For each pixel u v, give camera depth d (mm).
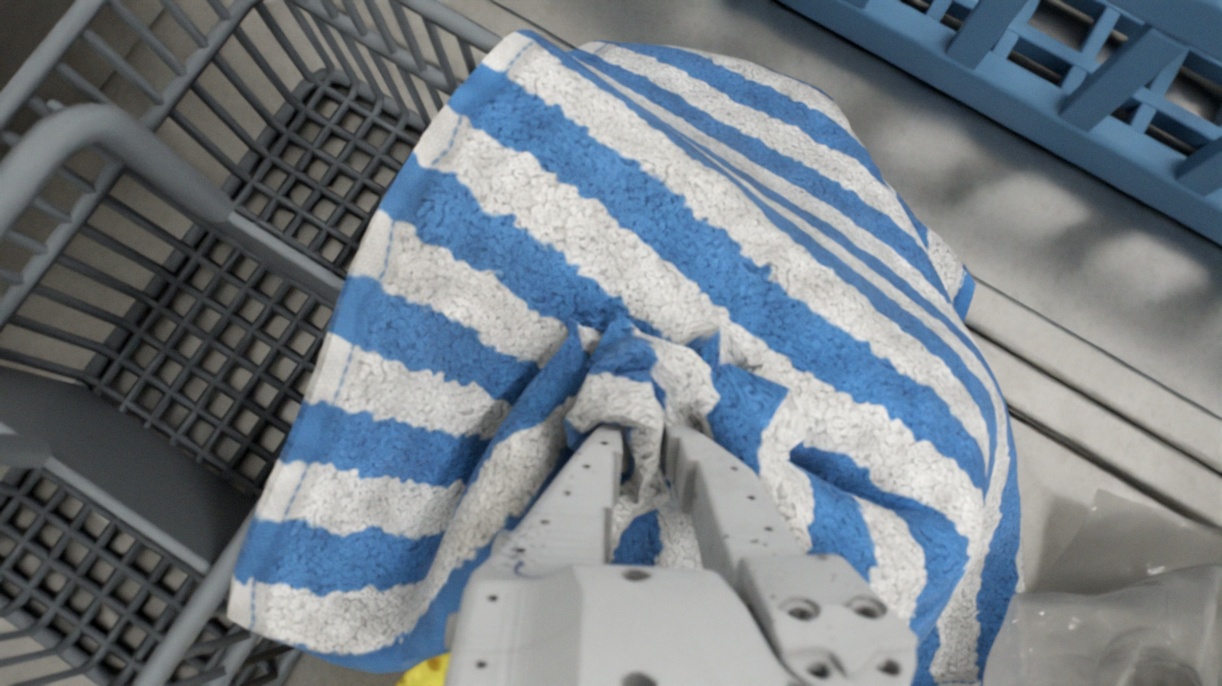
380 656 215
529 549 158
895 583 205
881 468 215
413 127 341
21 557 312
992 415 251
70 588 306
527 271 220
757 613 137
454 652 132
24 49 306
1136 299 330
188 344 327
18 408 242
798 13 353
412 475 231
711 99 300
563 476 181
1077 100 307
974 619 298
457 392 232
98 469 233
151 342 323
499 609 138
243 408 322
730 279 217
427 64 282
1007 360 320
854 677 123
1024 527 314
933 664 297
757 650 125
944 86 341
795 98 311
